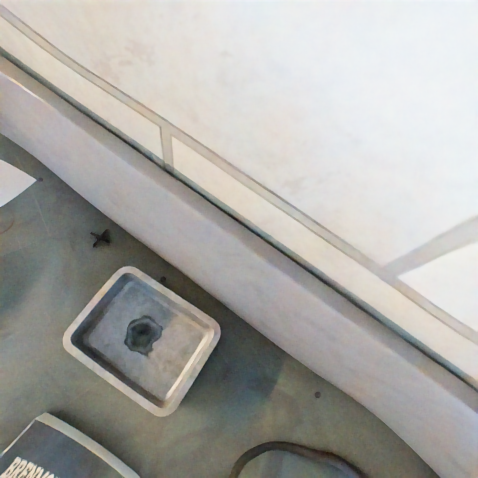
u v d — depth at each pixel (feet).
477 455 0.860
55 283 1.331
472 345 0.599
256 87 0.450
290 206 0.624
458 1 0.268
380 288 0.649
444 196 0.388
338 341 0.877
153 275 1.455
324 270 0.739
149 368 1.236
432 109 0.319
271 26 0.359
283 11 0.336
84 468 1.022
